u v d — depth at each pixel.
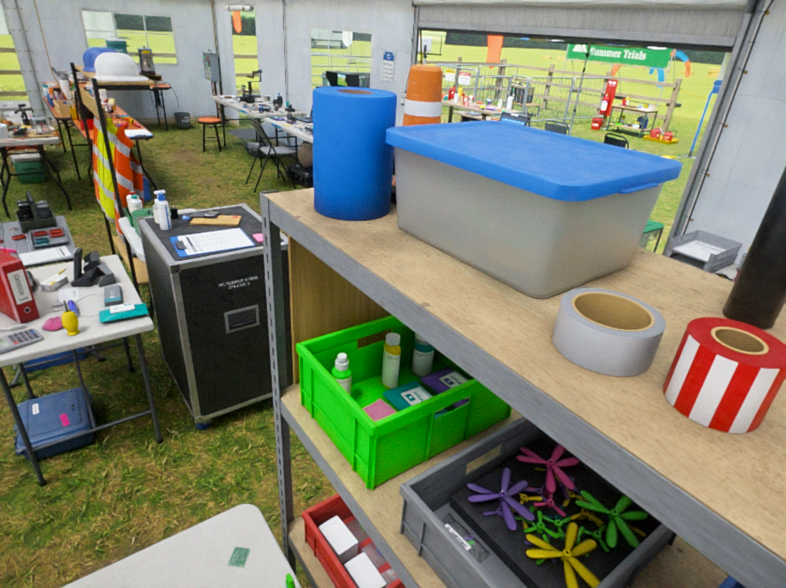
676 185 7.548
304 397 1.123
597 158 0.688
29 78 7.945
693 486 0.382
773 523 0.357
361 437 0.921
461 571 0.740
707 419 0.440
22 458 2.266
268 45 7.600
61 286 2.289
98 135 3.447
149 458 2.325
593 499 0.895
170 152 7.448
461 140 0.742
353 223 0.845
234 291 2.218
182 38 8.932
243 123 9.864
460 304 0.616
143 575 1.102
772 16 2.632
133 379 2.816
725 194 3.005
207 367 2.302
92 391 2.684
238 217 2.486
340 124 0.780
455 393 0.962
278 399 1.160
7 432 2.411
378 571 1.299
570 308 0.524
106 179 3.363
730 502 0.371
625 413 0.453
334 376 1.084
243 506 1.273
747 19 2.706
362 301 1.233
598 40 3.416
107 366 2.903
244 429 2.527
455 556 0.728
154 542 1.959
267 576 1.117
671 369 0.474
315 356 1.099
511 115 6.985
